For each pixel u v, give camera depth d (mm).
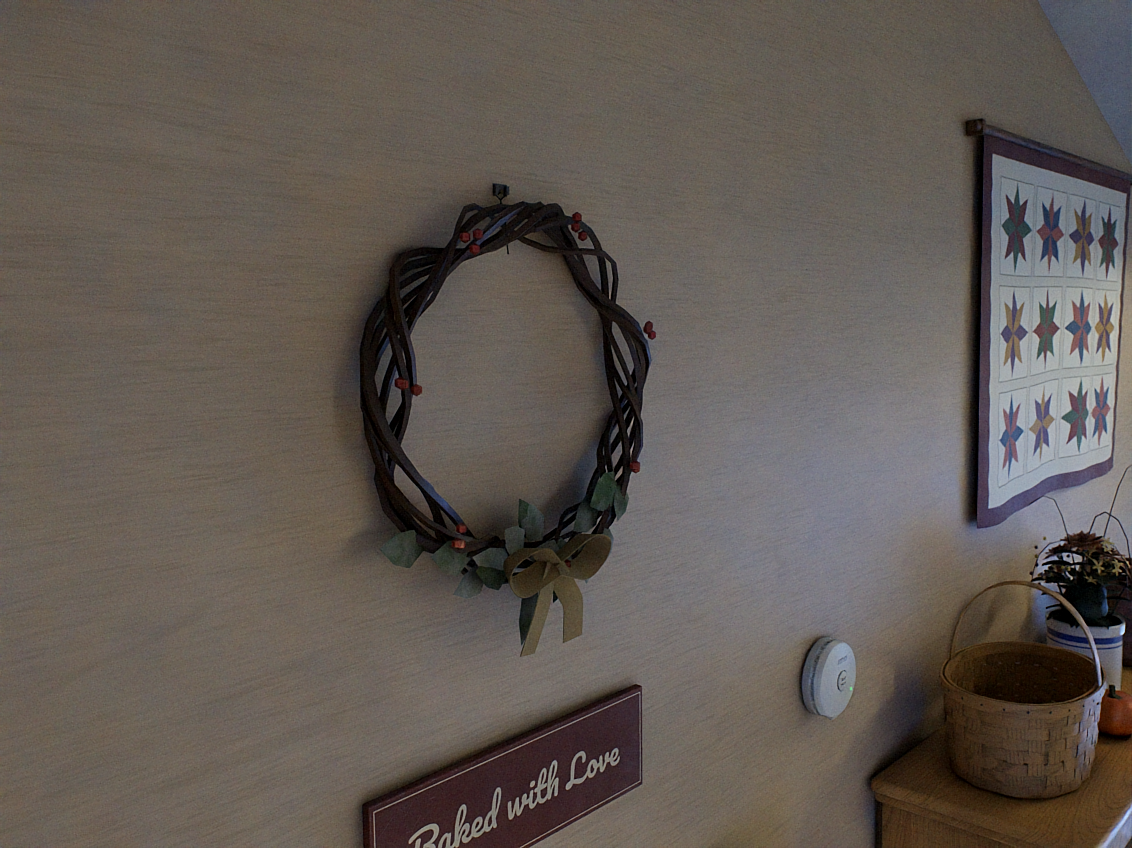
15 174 714
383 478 926
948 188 1909
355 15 916
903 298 1789
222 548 846
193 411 821
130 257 777
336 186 910
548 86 1104
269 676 885
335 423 922
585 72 1147
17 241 717
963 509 2044
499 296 1066
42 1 721
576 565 1086
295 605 901
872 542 1746
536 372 1113
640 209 1232
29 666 738
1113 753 1832
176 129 799
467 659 1058
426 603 1013
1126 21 2221
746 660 1463
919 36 1783
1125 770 1763
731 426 1404
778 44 1444
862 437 1699
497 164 1054
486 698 1081
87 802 774
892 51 1709
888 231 1732
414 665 1005
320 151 896
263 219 859
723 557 1406
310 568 910
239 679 864
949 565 2005
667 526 1305
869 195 1673
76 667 762
